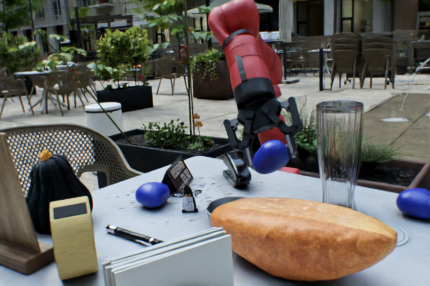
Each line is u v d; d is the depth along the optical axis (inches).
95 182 130.44
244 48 29.69
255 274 22.01
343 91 294.55
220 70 300.33
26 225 23.42
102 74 270.58
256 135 82.22
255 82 28.30
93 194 35.72
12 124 249.82
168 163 94.00
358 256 17.94
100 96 272.44
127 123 231.48
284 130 27.33
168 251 15.43
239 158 36.04
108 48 264.73
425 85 325.67
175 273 15.25
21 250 24.20
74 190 28.60
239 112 29.02
